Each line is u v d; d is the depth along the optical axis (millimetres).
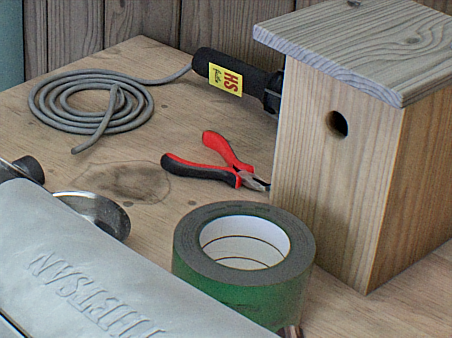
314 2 1066
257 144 1021
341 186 771
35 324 221
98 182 953
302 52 731
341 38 745
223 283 693
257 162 986
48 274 236
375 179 736
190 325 198
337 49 726
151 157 997
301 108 790
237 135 1039
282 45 748
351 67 696
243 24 1159
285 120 811
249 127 1056
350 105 740
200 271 705
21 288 235
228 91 1094
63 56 1452
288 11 1099
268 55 1143
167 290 219
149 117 1078
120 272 230
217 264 713
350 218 771
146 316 205
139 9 1292
